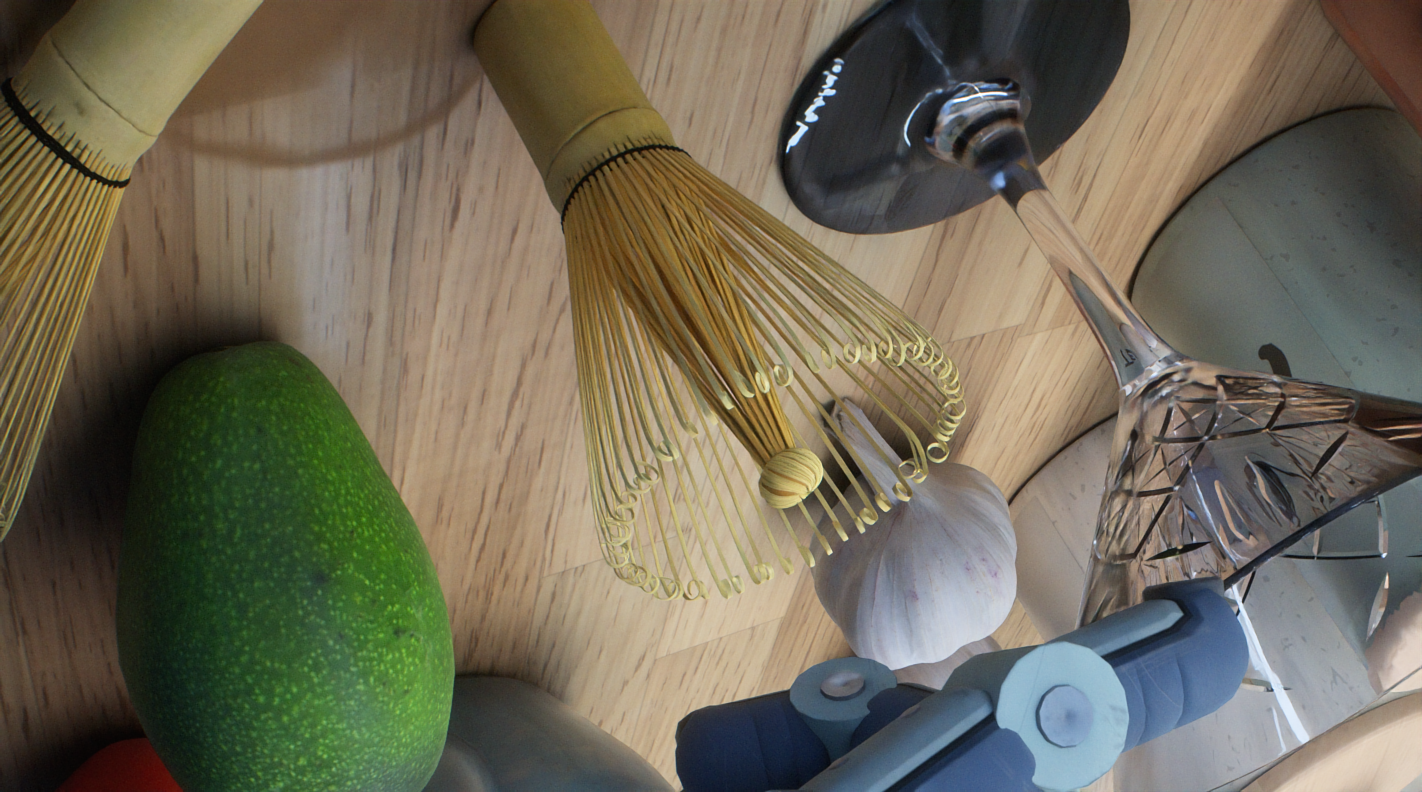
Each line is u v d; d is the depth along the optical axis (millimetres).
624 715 587
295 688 347
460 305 386
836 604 517
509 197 366
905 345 289
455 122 340
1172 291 506
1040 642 713
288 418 344
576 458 457
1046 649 191
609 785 495
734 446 490
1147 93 448
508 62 317
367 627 353
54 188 261
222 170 318
